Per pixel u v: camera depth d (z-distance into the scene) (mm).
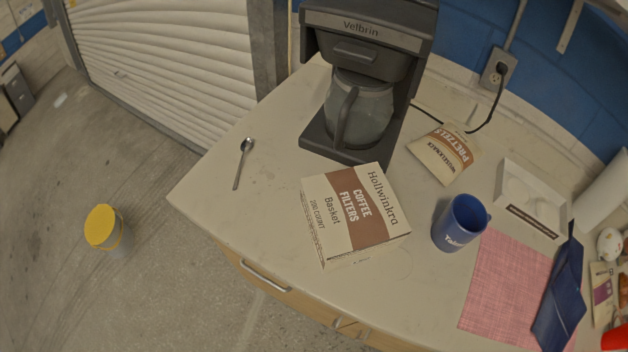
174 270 1242
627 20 100
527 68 462
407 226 385
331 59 398
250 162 559
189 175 531
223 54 920
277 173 545
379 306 392
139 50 1202
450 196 528
